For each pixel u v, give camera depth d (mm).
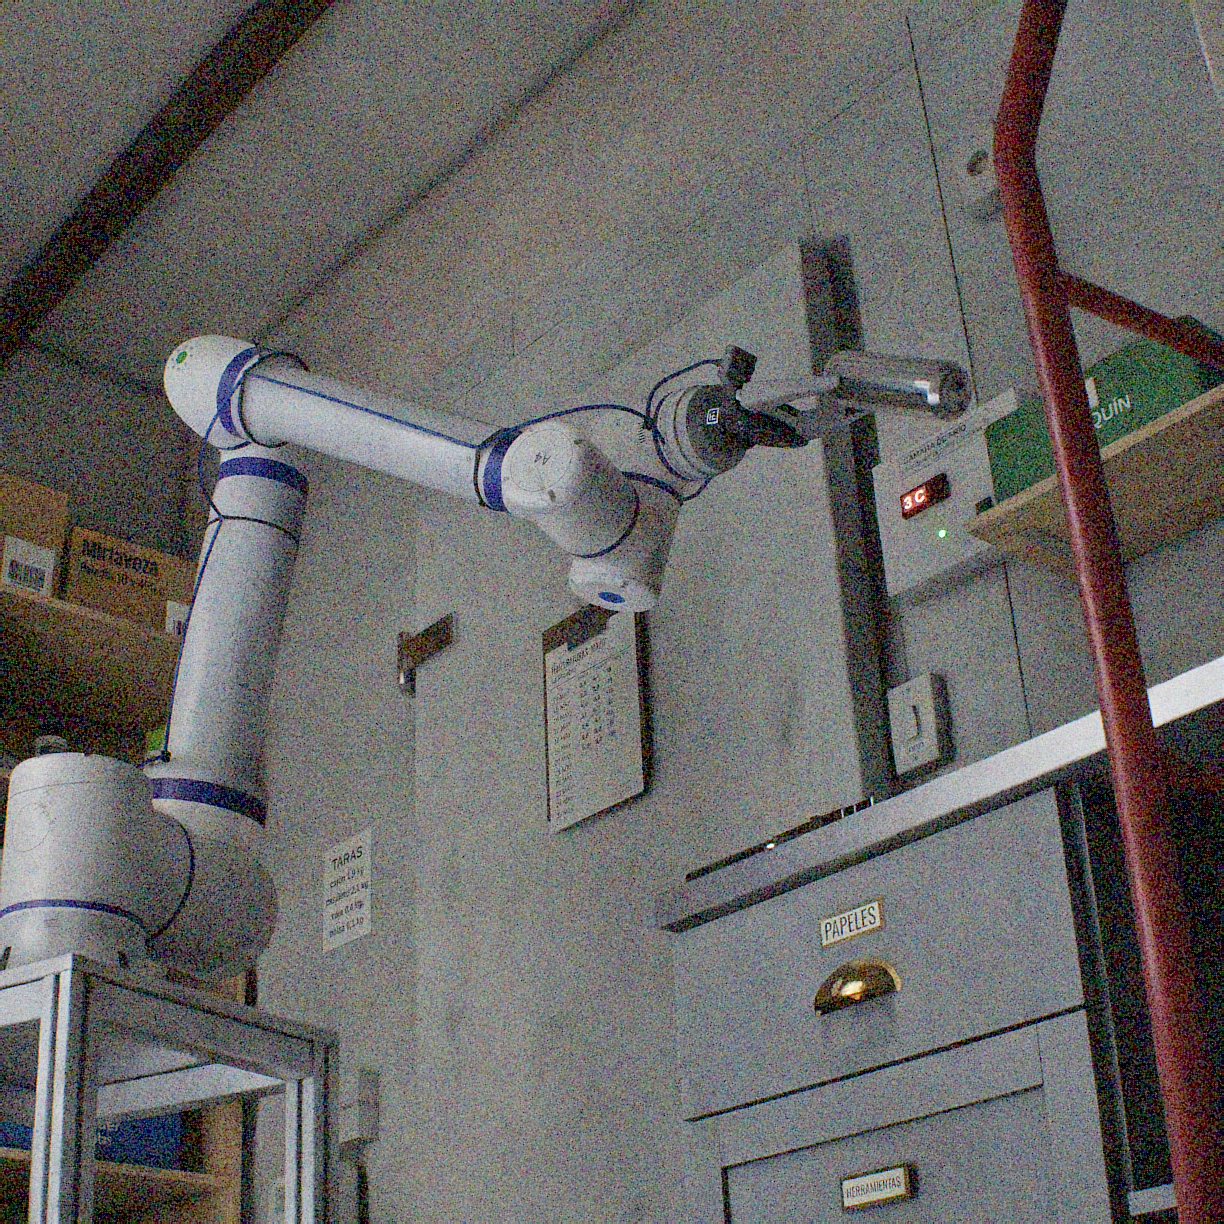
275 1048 1821
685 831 2574
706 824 2544
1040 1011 1463
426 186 3892
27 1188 3352
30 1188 2036
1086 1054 1416
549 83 3619
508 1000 2784
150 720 4049
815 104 2922
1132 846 838
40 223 3926
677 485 2024
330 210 3947
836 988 1608
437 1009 2922
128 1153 3289
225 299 4210
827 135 2877
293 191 3884
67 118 3635
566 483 1847
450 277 3714
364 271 4027
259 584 2224
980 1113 1491
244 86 3436
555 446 1870
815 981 1668
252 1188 3384
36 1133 1576
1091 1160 1384
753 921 1752
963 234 2577
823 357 2652
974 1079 1496
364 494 3740
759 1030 1706
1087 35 2480
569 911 2727
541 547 3038
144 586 3801
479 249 3653
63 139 3691
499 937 2844
